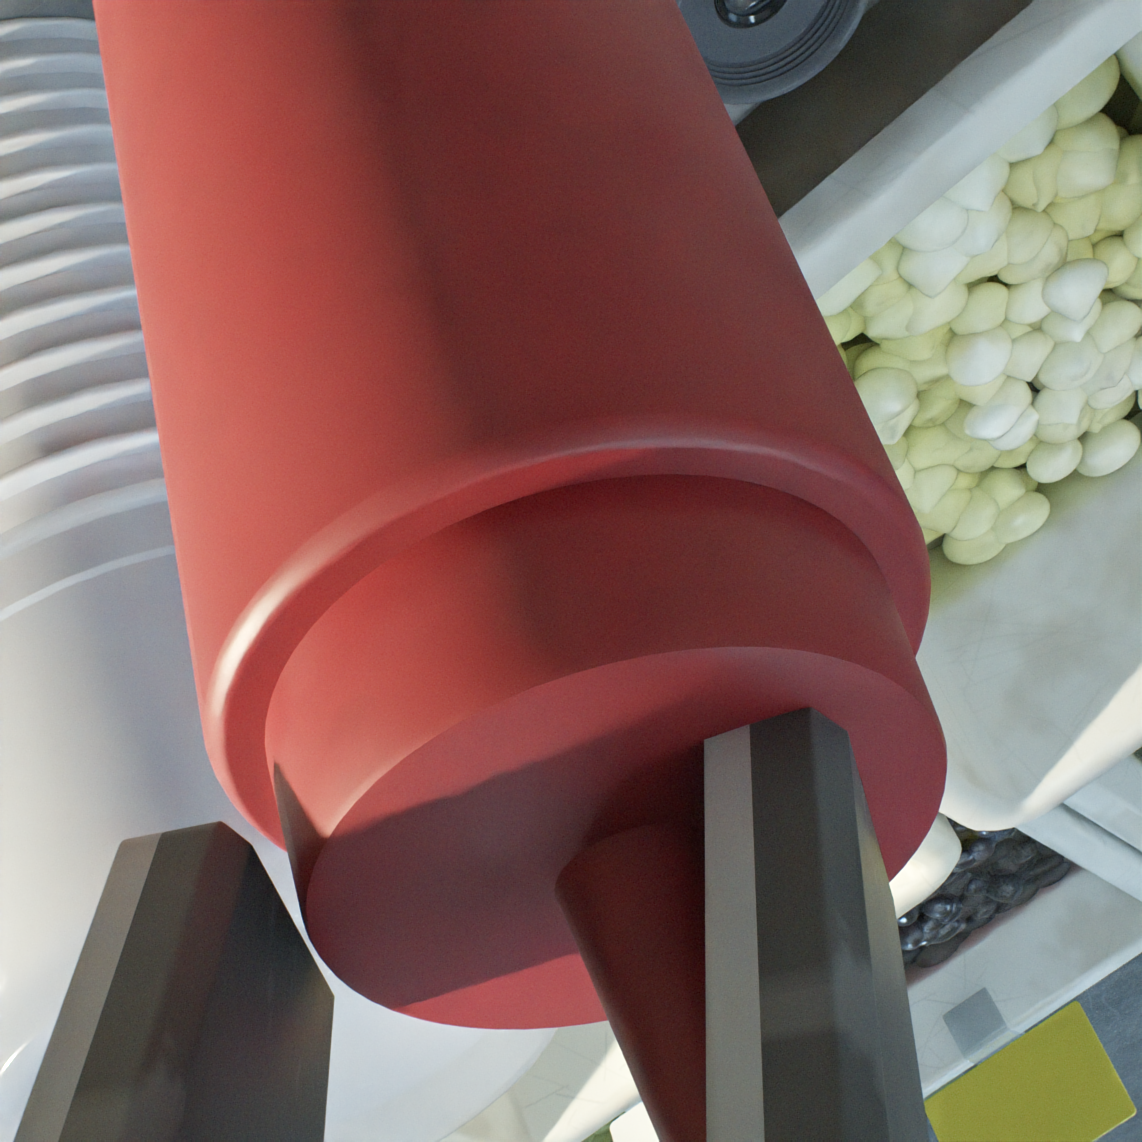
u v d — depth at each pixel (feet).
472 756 0.429
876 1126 0.349
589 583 0.430
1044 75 1.431
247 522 0.468
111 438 1.043
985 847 3.034
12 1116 1.035
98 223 1.167
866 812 0.448
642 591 0.429
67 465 1.042
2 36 1.266
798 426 0.461
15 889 0.957
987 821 2.236
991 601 2.331
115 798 0.954
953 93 1.454
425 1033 1.132
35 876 0.953
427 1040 1.139
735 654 0.426
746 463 0.455
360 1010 1.088
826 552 0.460
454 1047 1.148
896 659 0.455
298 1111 0.461
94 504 1.033
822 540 0.463
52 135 1.200
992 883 3.152
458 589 0.437
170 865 0.457
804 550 0.454
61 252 1.130
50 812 0.961
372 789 0.431
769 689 0.436
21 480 1.038
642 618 0.425
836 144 1.572
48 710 0.985
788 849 0.406
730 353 0.467
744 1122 0.351
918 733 0.463
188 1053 0.412
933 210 1.847
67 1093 0.403
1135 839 2.888
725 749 0.438
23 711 0.989
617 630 0.423
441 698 0.426
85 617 1.004
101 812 0.952
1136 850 3.011
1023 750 2.263
